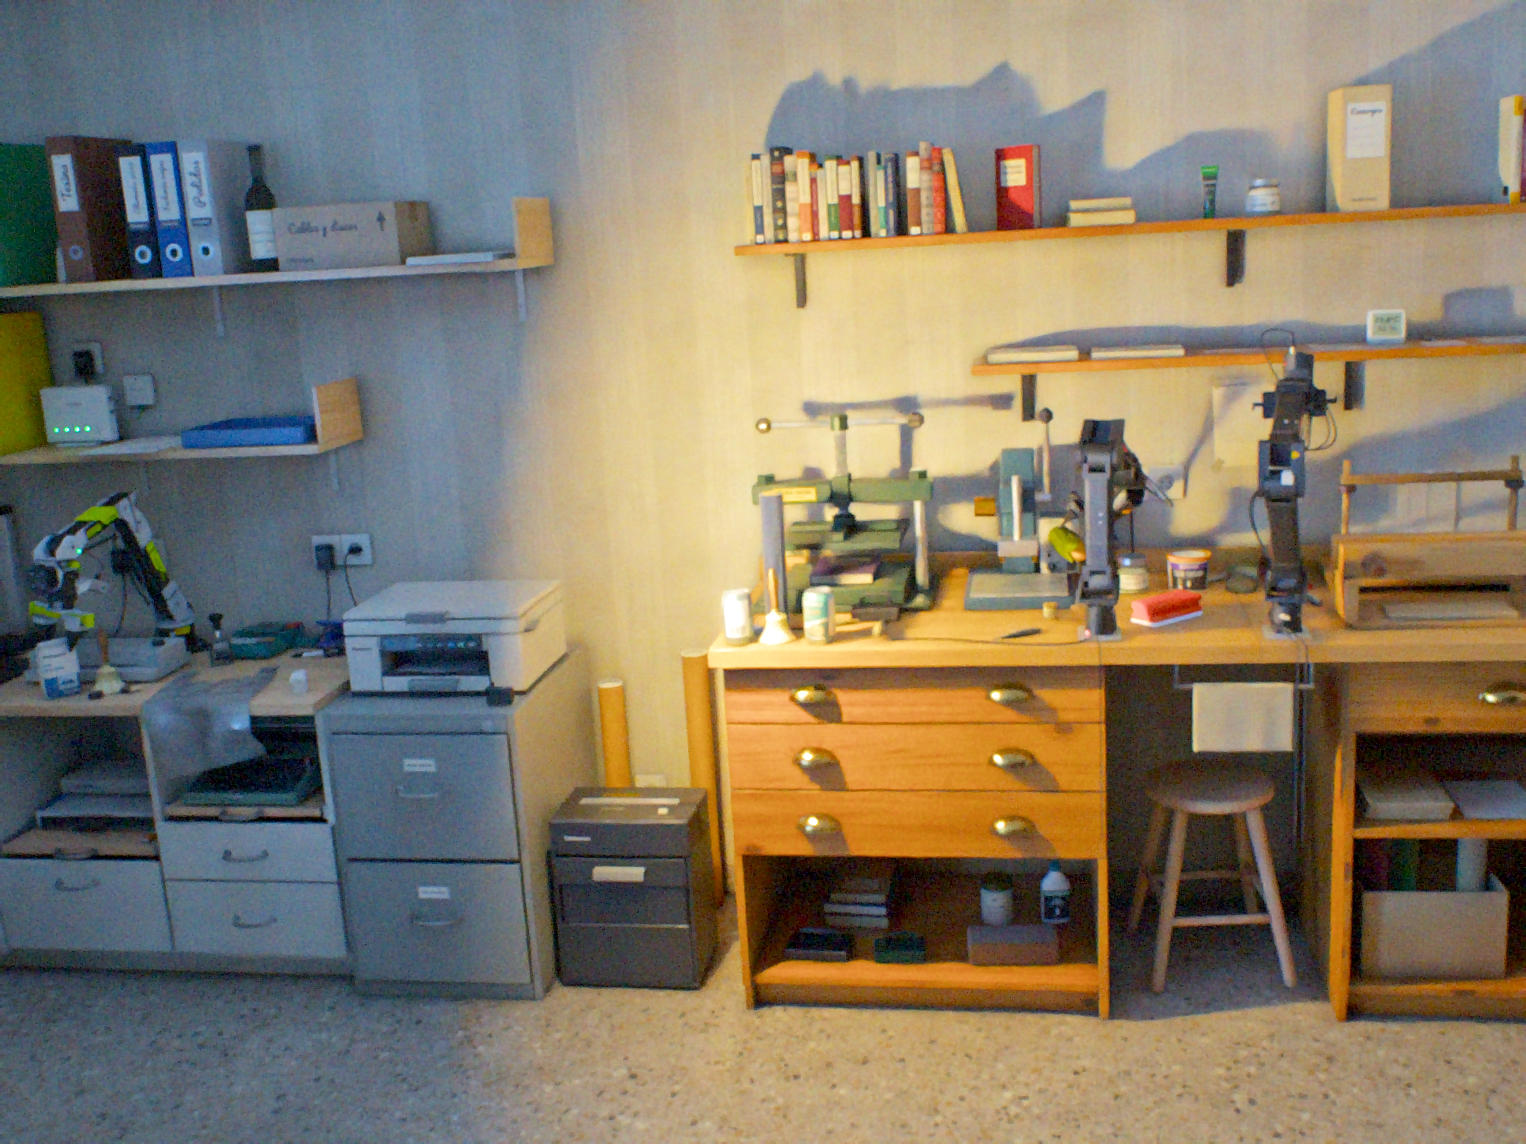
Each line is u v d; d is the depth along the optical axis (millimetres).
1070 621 3442
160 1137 3242
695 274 3893
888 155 3561
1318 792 3608
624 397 3994
